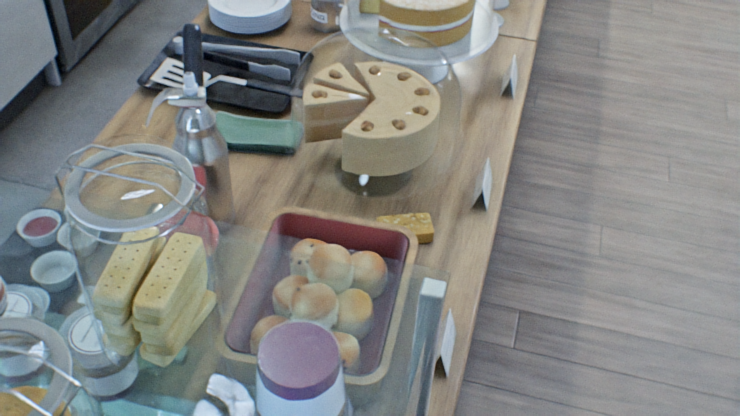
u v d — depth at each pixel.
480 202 1.341
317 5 1.663
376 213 1.314
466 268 1.234
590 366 2.222
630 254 2.533
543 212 2.657
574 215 2.652
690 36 3.476
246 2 1.697
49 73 3.039
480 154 1.430
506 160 1.421
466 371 2.197
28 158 2.767
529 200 2.697
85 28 3.110
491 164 1.412
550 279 2.447
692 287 2.442
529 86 3.170
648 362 2.238
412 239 1.170
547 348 2.261
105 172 0.561
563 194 2.724
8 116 2.884
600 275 2.465
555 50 3.362
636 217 2.654
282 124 1.446
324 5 1.656
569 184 2.761
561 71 3.252
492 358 2.230
